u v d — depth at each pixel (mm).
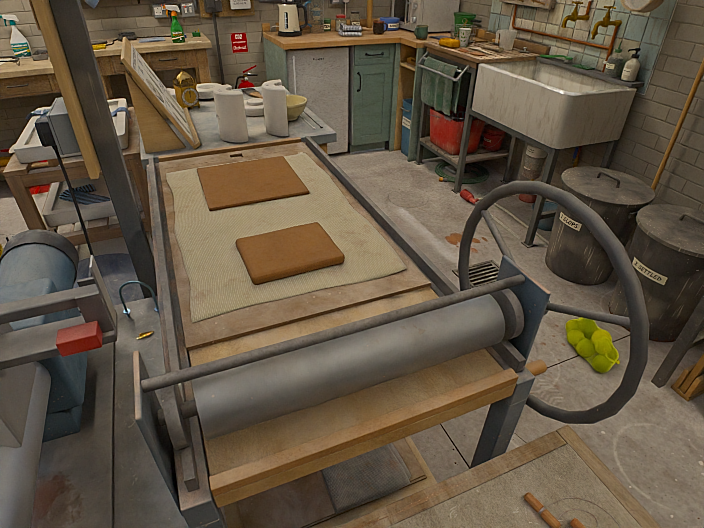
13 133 3119
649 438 1554
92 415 888
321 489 1137
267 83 1566
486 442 828
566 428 758
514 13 2904
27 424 627
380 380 626
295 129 1671
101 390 939
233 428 558
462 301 661
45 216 1598
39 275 859
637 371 575
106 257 1620
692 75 2013
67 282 929
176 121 1433
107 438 846
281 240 971
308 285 881
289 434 621
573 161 2714
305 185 1252
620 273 565
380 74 3384
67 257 978
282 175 1279
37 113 1728
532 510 641
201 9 3156
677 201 2217
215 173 1287
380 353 612
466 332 657
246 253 929
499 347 747
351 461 1195
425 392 684
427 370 720
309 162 1386
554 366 1834
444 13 3358
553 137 2216
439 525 624
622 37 2279
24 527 534
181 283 883
